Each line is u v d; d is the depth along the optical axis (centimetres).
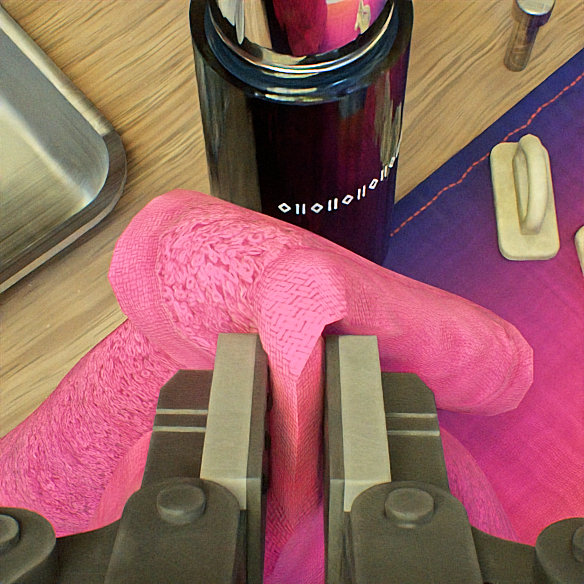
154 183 43.7
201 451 15.7
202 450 15.7
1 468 30.1
